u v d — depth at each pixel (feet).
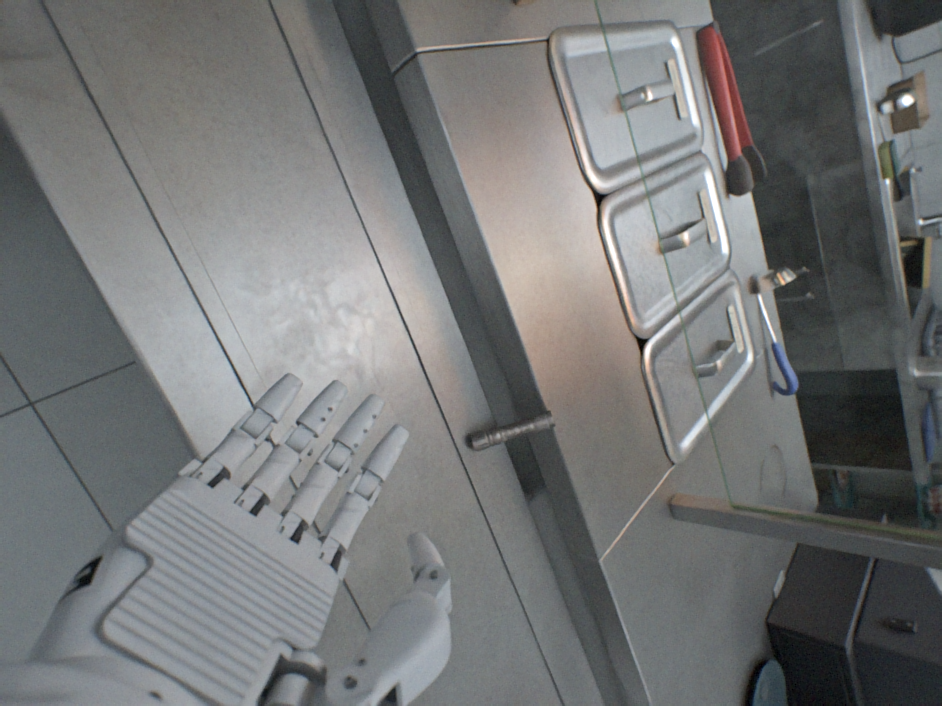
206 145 1.160
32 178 0.990
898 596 2.507
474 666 1.593
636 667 1.862
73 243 1.002
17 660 2.982
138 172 1.063
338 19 1.395
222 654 0.462
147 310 1.070
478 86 1.470
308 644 0.526
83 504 3.214
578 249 1.740
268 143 1.252
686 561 2.119
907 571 2.610
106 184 1.035
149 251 1.078
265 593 0.542
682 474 2.131
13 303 3.047
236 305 1.185
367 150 1.432
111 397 3.334
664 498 2.029
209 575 0.518
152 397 3.482
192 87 1.148
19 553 3.011
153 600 0.458
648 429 1.975
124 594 0.454
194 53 1.154
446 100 1.390
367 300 1.409
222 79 1.190
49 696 0.302
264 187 1.241
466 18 1.453
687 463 2.164
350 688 0.478
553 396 1.619
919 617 2.378
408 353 1.488
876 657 2.368
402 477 1.455
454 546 1.564
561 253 1.679
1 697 0.299
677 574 2.067
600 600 1.834
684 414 2.153
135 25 1.082
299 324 1.280
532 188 1.601
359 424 0.846
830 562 2.784
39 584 3.061
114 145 1.047
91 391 3.268
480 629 1.616
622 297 1.880
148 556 0.495
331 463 0.810
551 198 1.660
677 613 2.053
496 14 1.534
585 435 1.716
